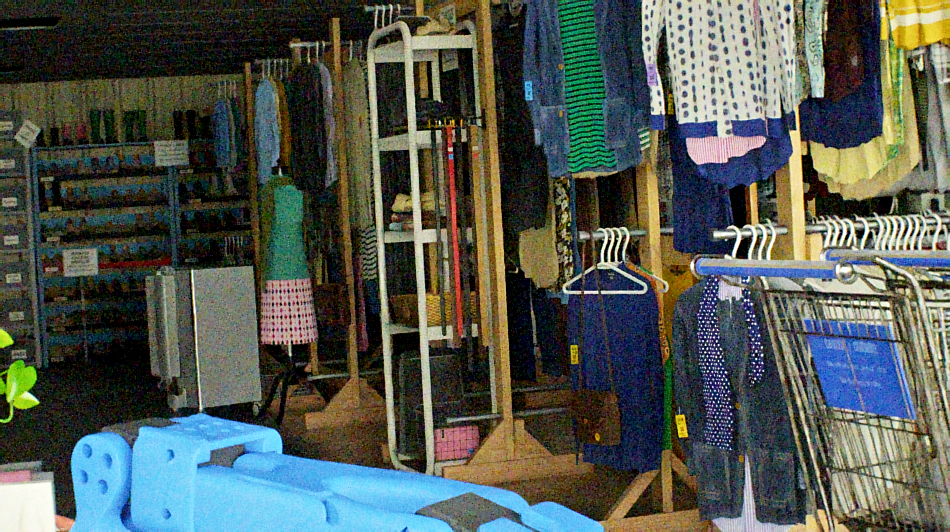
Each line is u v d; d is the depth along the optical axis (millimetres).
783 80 4613
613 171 5645
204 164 15477
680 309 4988
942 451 2740
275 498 576
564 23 5765
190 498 593
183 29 11870
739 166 4826
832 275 2692
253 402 10971
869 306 2884
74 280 15203
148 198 15254
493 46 7959
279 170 9805
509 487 7071
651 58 5000
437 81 7804
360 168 9389
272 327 9711
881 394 2919
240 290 10092
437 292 7783
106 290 15006
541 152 7085
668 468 5771
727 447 4844
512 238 12172
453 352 7648
